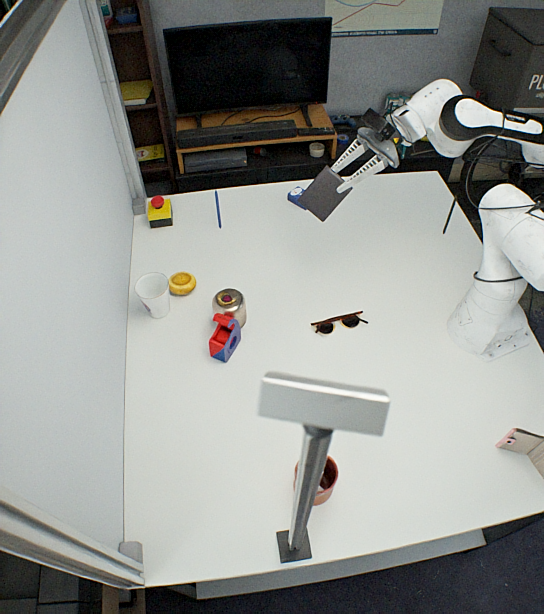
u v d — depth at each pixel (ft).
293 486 2.904
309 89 6.659
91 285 2.893
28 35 1.784
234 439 3.159
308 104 6.867
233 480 2.980
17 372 1.720
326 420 1.028
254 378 3.451
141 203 4.535
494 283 3.017
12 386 1.661
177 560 2.663
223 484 2.963
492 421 3.172
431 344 3.596
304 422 1.036
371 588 4.853
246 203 4.666
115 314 3.433
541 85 5.753
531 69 5.546
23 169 1.966
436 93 3.184
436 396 3.316
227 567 2.637
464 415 3.213
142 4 5.214
